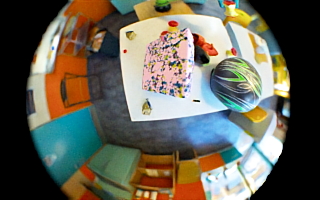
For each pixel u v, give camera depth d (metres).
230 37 0.334
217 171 0.852
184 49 0.204
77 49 0.750
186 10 0.411
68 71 0.773
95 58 1.243
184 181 0.845
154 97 0.456
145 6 0.445
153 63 0.315
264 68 0.235
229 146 1.205
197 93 0.416
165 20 0.344
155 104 0.464
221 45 0.324
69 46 0.634
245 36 0.233
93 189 0.487
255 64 0.272
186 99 0.432
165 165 1.349
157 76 0.303
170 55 0.246
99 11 0.670
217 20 0.271
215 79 0.279
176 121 1.256
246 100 0.165
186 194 0.598
